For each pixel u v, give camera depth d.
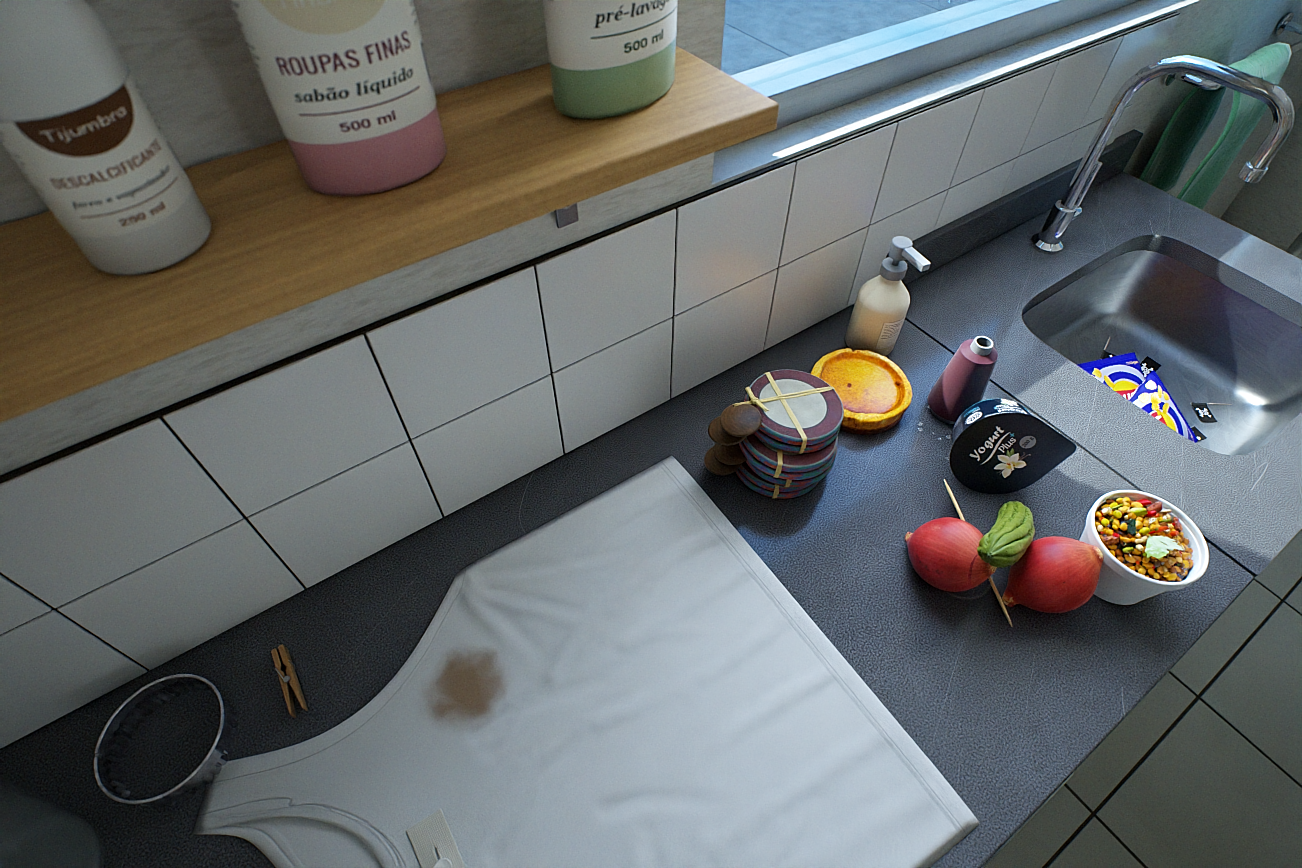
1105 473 0.767
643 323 0.712
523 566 0.691
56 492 0.462
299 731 0.593
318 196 0.366
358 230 0.346
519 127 0.412
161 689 0.597
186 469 0.511
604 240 0.605
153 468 0.494
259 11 0.291
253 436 0.527
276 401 0.518
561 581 0.680
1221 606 0.664
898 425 0.812
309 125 0.331
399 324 0.538
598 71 0.393
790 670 0.623
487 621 0.653
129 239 0.308
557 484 0.760
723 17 0.534
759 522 0.728
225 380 0.491
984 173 0.922
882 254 0.905
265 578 0.634
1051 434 0.695
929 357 0.885
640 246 0.636
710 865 0.526
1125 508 0.651
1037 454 0.710
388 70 0.327
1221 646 1.543
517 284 0.581
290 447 0.554
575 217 0.570
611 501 0.742
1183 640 0.643
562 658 0.631
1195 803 1.338
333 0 0.294
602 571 0.687
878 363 0.846
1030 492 0.751
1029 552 0.641
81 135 0.273
